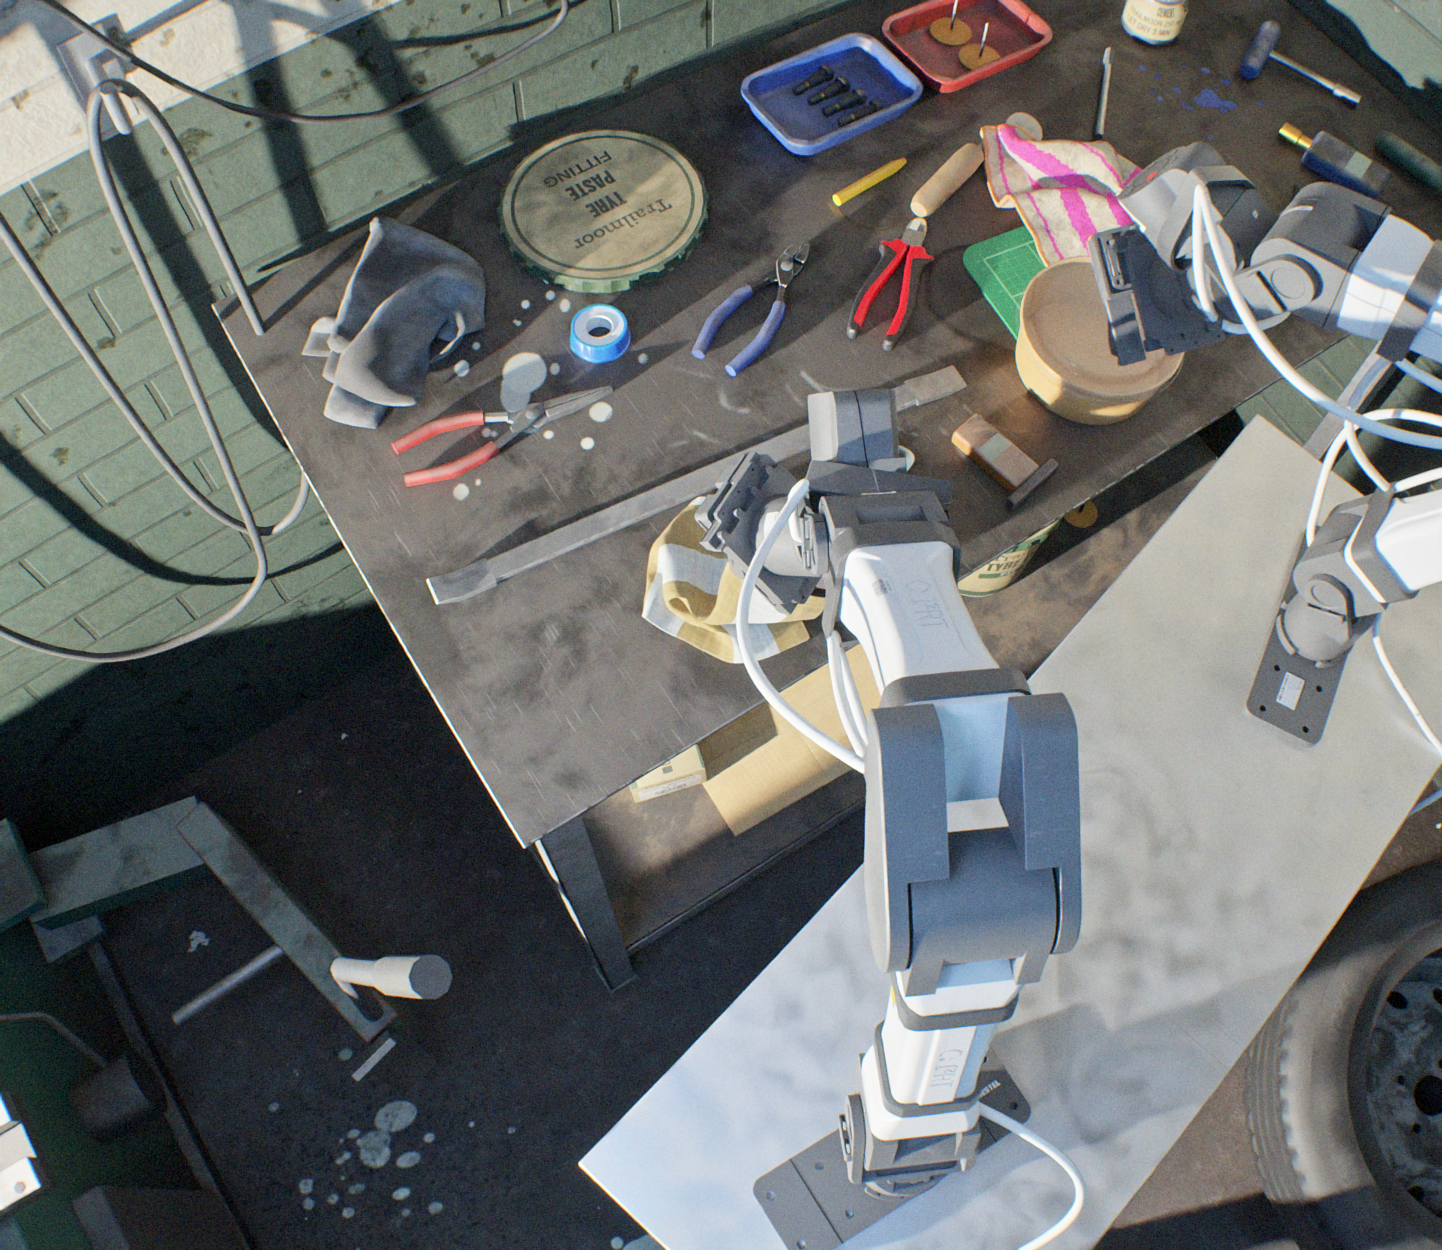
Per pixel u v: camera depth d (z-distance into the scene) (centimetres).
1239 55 134.7
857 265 120.6
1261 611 106.3
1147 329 91.7
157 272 113.6
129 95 90.0
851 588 71.9
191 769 192.1
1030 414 114.1
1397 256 71.4
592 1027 178.8
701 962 182.8
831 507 75.4
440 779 193.3
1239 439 113.2
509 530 108.7
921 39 133.4
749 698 102.9
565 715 102.1
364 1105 173.6
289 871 187.1
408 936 183.6
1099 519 192.0
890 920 56.7
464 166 126.3
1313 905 96.1
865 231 122.3
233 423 136.9
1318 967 152.6
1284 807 99.3
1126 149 127.8
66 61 89.8
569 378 114.9
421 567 107.2
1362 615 93.9
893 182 125.0
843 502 75.9
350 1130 172.2
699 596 104.5
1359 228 74.0
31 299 106.7
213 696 179.3
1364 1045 149.1
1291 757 101.0
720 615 103.0
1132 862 97.5
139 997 178.7
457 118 120.4
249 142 108.0
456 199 123.6
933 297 119.2
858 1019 92.7
